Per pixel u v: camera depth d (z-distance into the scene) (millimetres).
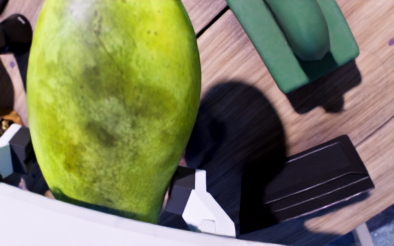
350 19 196
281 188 225
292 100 234
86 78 92
